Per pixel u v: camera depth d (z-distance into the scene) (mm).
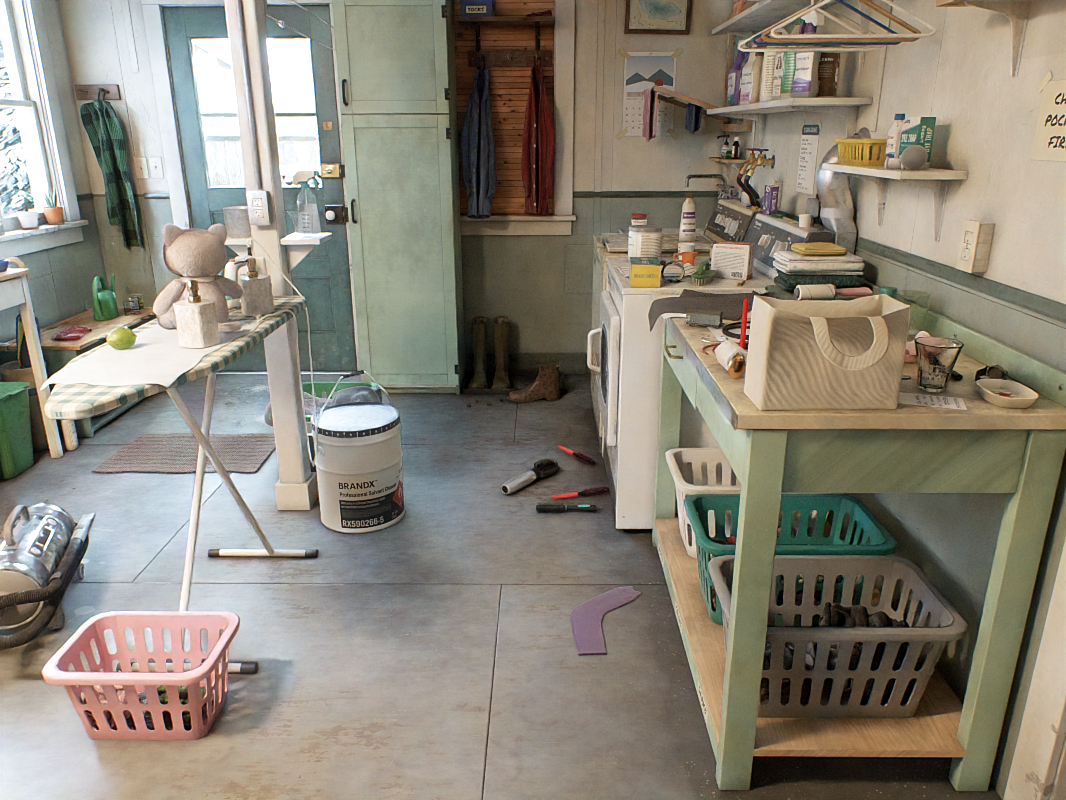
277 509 3115
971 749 1734
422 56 3891
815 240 2544
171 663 2174
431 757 1876
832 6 2771
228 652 2039
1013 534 1565
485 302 4721
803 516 2337
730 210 3571
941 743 1755
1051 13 1581
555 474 3423
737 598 1619
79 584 2602
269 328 2276
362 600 2507
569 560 2736
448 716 2007
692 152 4433
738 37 4066
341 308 4745
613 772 1829
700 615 2223
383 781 1807
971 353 1842
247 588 2575
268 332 2266
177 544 2853
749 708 1706
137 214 4581
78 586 2591
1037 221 1625
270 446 3720
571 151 4421
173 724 1907
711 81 4314
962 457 1525
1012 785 1678
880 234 2378
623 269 2909
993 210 1784
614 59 4285
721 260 2756
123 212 4559
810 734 1783
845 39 1975
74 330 3905
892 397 1497
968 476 1537
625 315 2631
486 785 1795
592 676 2152
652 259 2698
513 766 1848
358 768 1844
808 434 1513
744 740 1733
